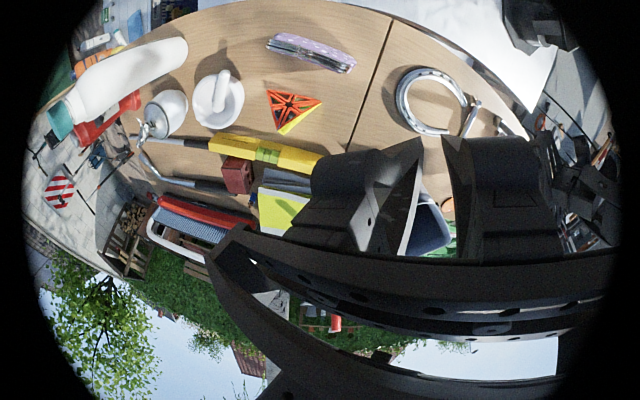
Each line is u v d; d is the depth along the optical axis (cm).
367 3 16.6
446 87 18.7
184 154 33.3
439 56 14.8
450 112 22.2
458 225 5.4
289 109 22.7
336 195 5.2
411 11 15.7
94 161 77.3
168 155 33.1
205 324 175.4
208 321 180.2
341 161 5.0
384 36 14.8
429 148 29.3
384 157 5.3
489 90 15.4
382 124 27.2
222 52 16.4
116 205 154.5
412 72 18.1
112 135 83.4
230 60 17.9
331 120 27.7
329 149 32.5
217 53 16.3
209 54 16.0
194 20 9.6
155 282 179.2
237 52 17.0
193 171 38.2
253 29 14.2
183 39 11.3
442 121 24.1
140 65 6.7
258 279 6.9
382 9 17.2
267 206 39.0
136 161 125.9
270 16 12.7
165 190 45.9
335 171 5.1
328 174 5.2
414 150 7.8
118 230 159.7
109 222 133.2
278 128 22.0
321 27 14.8
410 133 27.6
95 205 94.9
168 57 10.6
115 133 83.2
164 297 172.1
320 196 5.6
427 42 13.6
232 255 6.1
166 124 18.6
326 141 31.1
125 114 19.0
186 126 27.1
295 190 36.4
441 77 17.2
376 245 5.1
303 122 28.2
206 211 47.0
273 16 12.8
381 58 17.9
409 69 18.3
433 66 16.6
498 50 12.9
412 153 7.5
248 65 19.3
